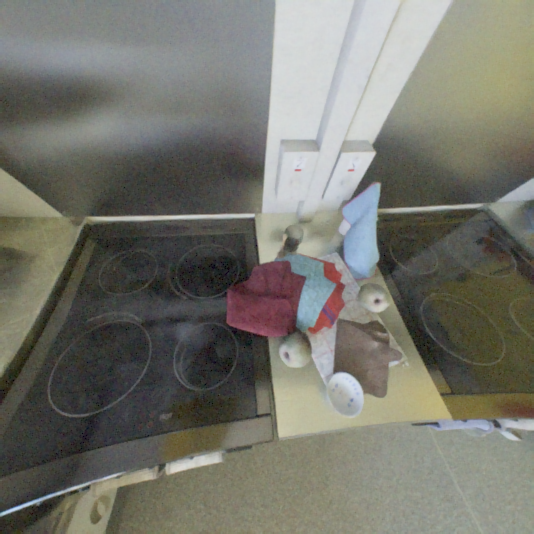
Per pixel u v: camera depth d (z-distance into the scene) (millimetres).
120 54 349
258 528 952
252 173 550
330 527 971
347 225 626
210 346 475
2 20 329
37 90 383
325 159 490
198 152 486
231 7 319
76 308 502
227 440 393
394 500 1028
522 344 532
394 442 1127
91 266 561
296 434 396
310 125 467
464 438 1168
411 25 366
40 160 479
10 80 375
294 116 448
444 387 467
